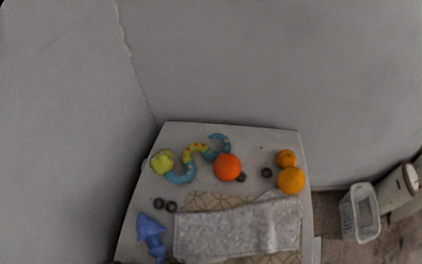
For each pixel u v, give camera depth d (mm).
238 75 446
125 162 482
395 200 488
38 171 138
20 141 92
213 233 302
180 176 387
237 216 326
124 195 466
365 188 844
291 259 242
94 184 323
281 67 394
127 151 493
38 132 143
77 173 262
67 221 194
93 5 186
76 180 256
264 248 253
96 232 289
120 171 452
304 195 355
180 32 353
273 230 290
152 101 584
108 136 390
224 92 506
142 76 488
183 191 392
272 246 259
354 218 665
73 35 176
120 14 290
